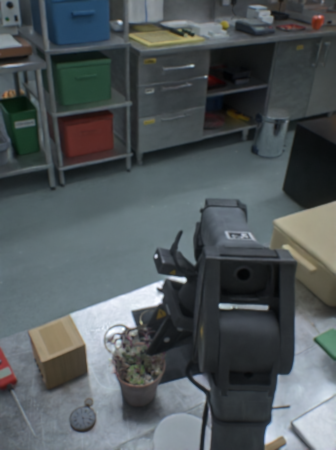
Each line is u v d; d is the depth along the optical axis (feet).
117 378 2.428
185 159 11.301
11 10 8.312
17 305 6.920
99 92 9.503
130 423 2.449
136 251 8.124
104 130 10.070
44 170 10.543
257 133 11.409
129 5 9.917
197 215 9.184
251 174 10.747
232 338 1.361
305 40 11.310
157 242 8.371
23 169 9.194
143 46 9.416
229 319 1.398
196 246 2.213
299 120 13.733
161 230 8.698
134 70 9.553
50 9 8.279
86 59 9.091
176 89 10.124
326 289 3.209
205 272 1.392
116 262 7.847
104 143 10.241
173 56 9.660
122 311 3.135
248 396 1.382
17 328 6.540
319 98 12.682
